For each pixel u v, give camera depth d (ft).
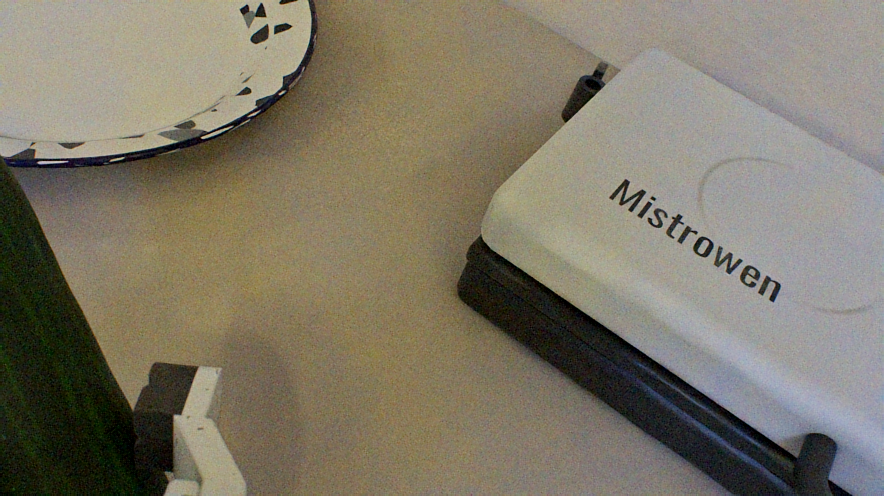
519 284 0.940
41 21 1.238
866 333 0.849
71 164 0.961
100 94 1.163
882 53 1.284
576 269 0.852
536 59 1.519
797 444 0.810
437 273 1.097
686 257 0.861
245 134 1.188
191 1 1.367
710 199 0.940
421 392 0.963
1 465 0.465
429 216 1.167
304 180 1.154
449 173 1.241
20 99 1.118
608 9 1.527
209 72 1.255
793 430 0.802
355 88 1.325
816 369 0.796
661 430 0.941
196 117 1.109
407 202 1.175
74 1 1.290
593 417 1.000
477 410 0.966
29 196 1.016
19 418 0.475
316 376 0.943
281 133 1.208
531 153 1.324
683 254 0.863
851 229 0.968
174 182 1.091
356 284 1.050
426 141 1.279
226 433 0.868
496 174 1.266
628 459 0.972
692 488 0.966
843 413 0.771
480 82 1.424
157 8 1.331
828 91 1.371
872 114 1.350
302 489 0.847
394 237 1.122
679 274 0.840
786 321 0.832
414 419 0.936
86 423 0.500
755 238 0.912
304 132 1.222
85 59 1.205
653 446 0.993
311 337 0.977
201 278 0.996
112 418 0.514
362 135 1.250
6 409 0.472
